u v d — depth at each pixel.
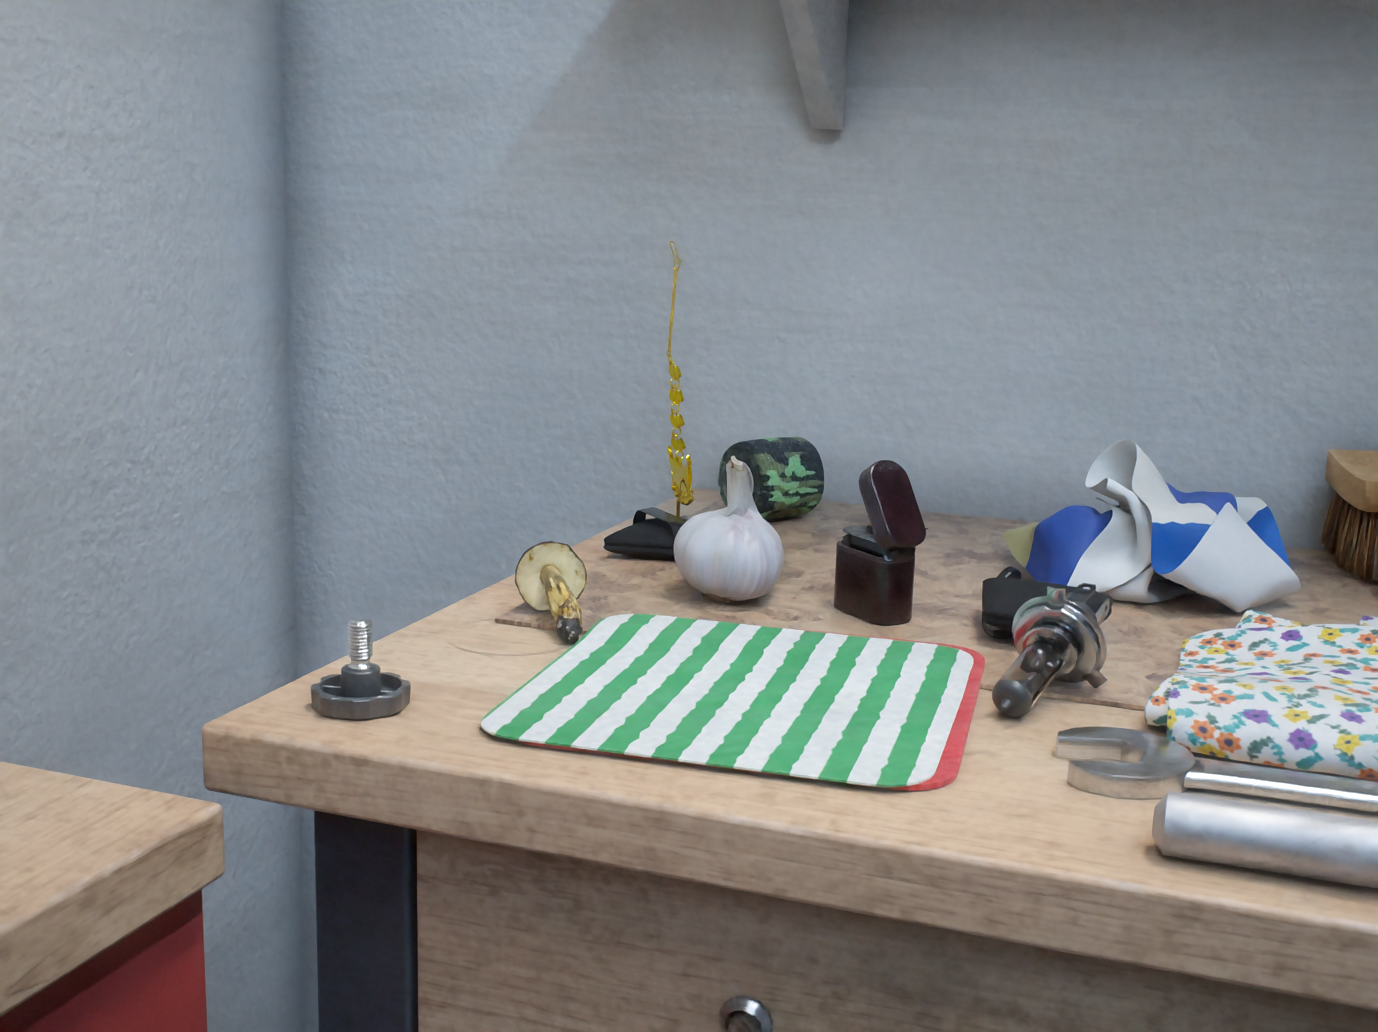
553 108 1.097
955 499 1.050
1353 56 0.918
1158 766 0.570
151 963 0.569
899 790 0.563
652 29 1.062
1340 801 0.554
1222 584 0.793
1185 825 0.503
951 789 0.565
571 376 1.131
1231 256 0.962
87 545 1.021
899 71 1.010
